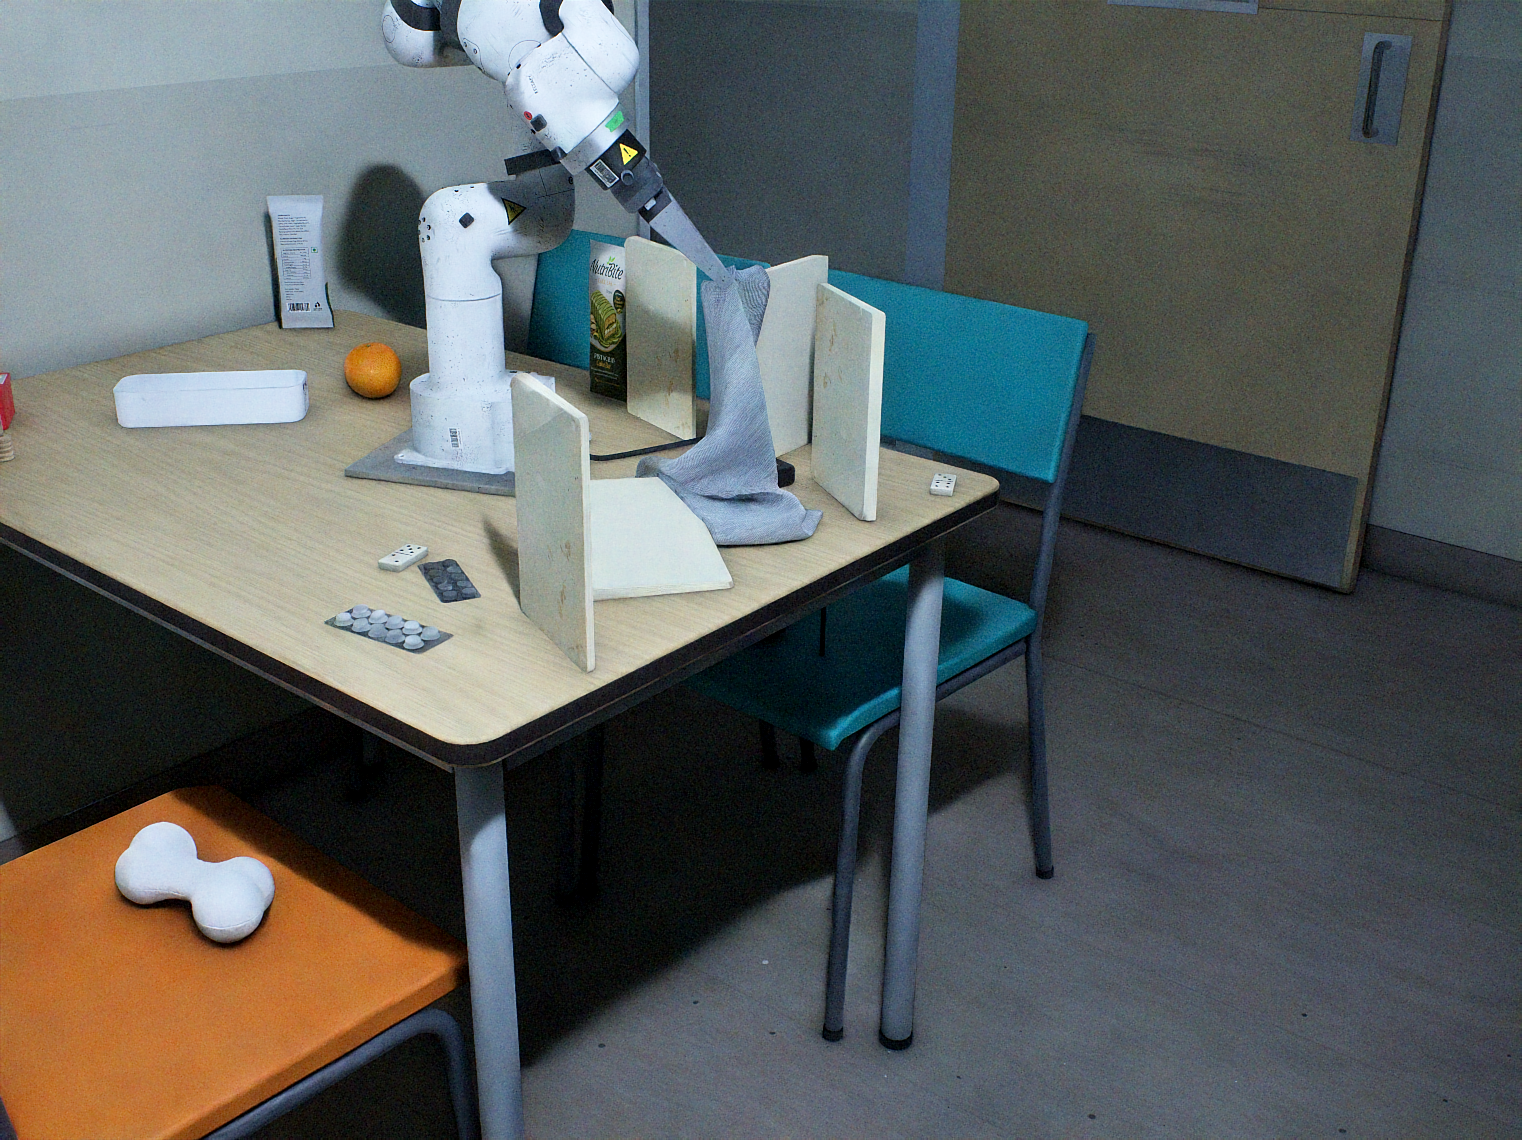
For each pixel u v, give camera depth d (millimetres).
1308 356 3148
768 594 1387
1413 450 3259
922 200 3680
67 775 2195
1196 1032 1971
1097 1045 1947
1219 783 2543
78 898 1437
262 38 2137
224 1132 1210
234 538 1485
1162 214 3256
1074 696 2819
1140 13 3156
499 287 1633
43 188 1951
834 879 2276
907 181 3853
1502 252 3031
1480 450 3171
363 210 2346
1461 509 3231
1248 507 3326
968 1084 1879
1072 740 2669
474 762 1145
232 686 2383
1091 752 2632
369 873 2266
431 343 1638
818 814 2439
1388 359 3048
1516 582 3198
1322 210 3042
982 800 2485
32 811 2165
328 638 1288
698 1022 1977
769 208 4147
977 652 1973
